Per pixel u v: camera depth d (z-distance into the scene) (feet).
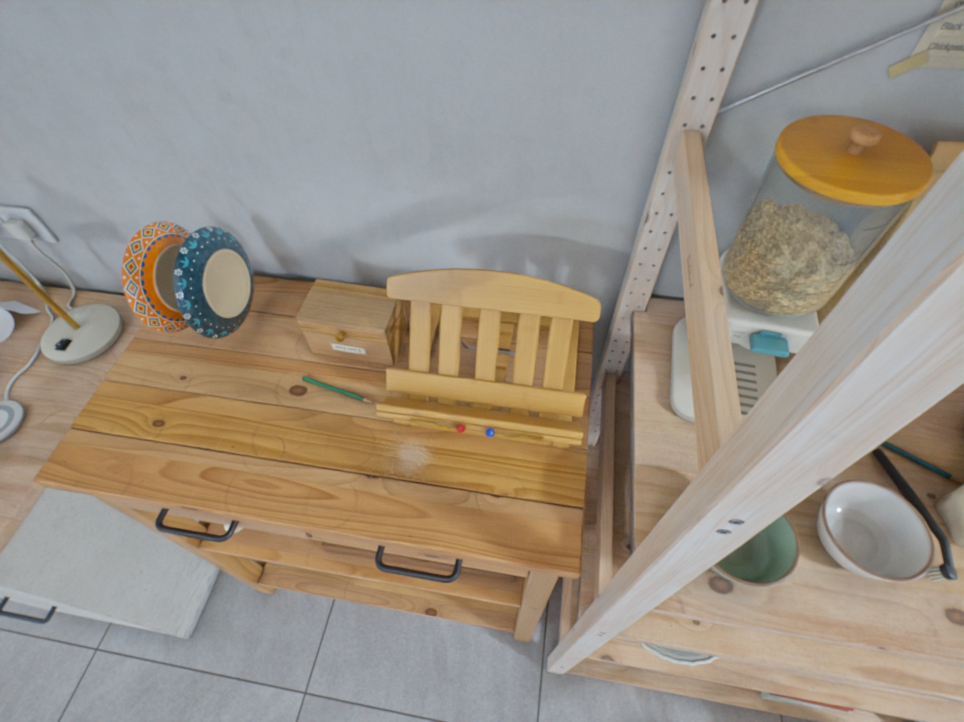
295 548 3.555
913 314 0.580
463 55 2.059
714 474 1.100
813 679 3.229
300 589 4.441
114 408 2.751
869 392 0.703
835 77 1.900
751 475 0.951
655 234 2.413
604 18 1.872
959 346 0.607
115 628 4.673
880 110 1.965
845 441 0.809
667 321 2.787
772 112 2.036
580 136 2.251
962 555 2.054
